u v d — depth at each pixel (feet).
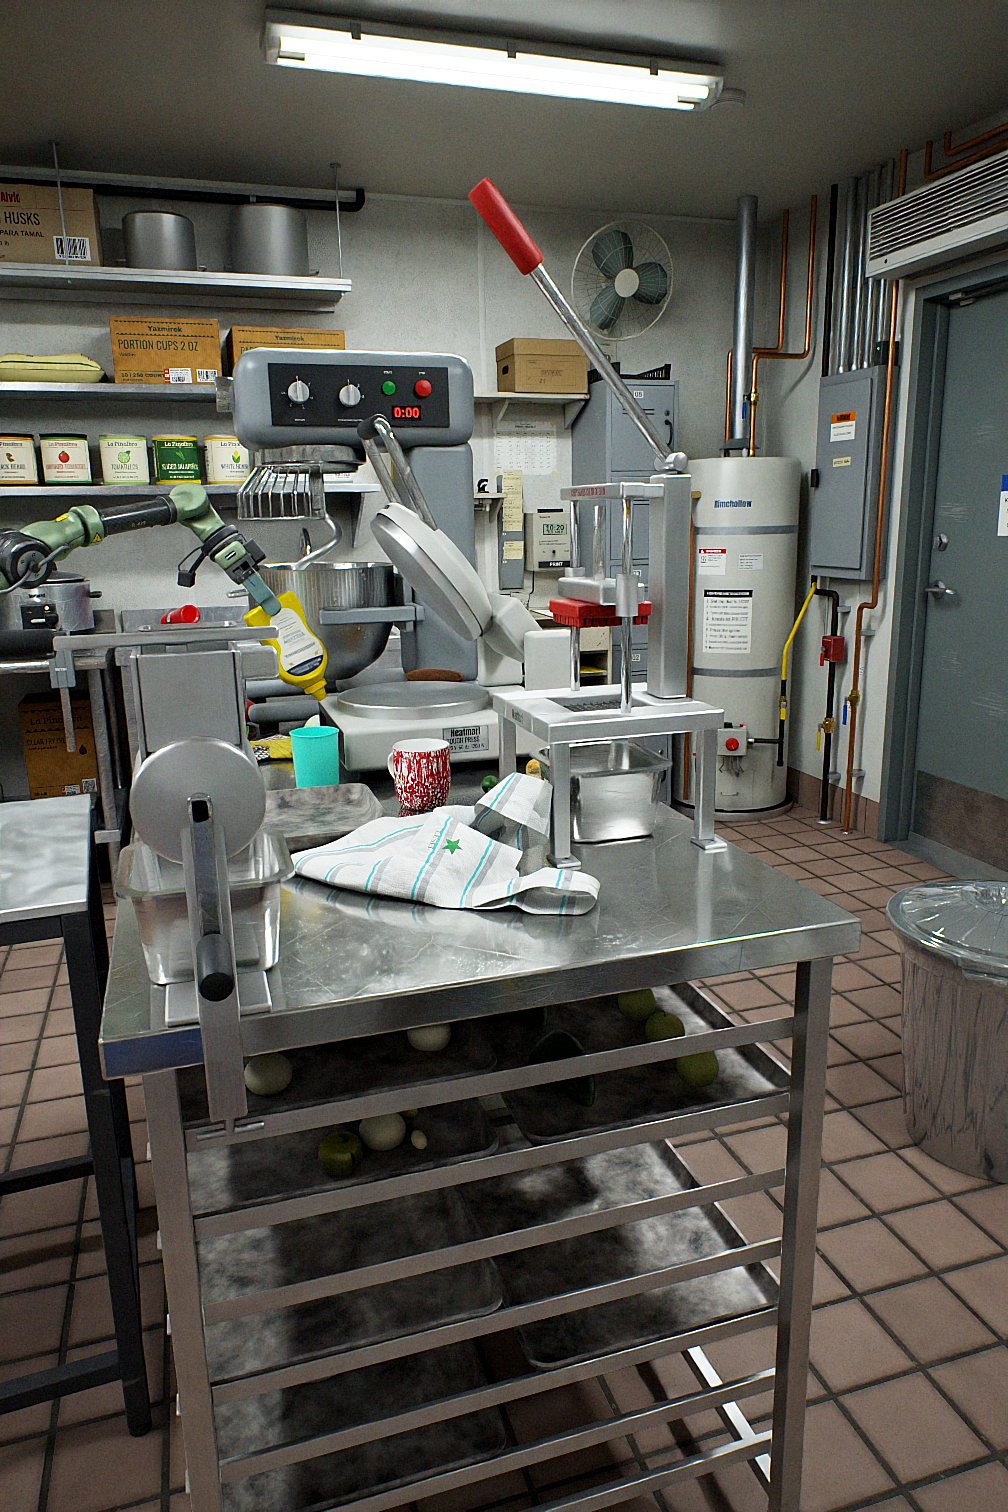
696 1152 6.980
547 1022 4.441
